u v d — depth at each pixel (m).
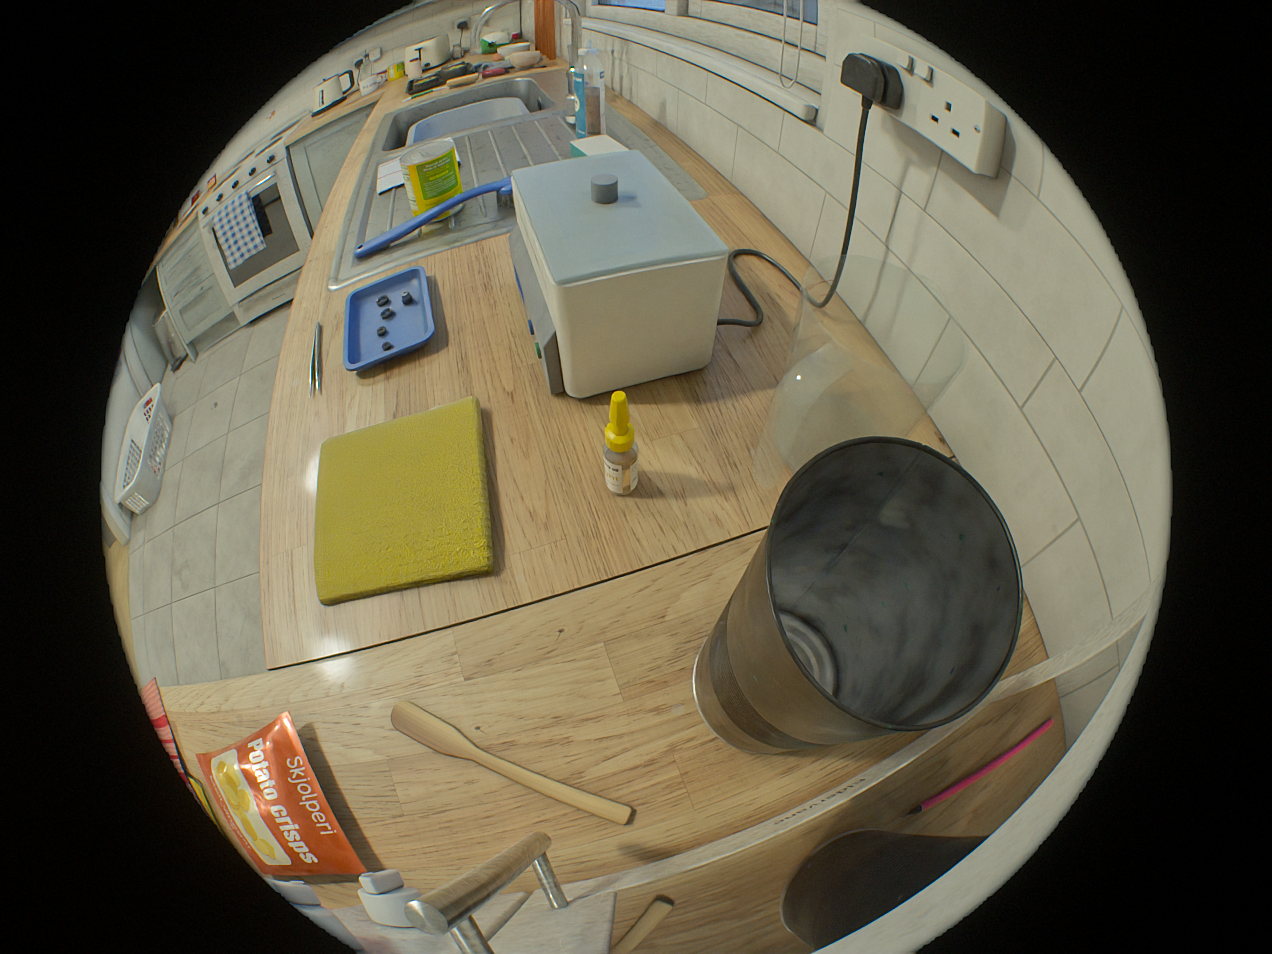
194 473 1.450
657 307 0.360
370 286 0.492
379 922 0.138
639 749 0.298
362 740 0.290
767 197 0.560
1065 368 0.248
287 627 0.325
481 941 0.084
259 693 0.295
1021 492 0.330
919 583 0.216
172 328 1.584
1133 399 0.177
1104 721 0.072
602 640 0.333
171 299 1.356
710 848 0.240
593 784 0.286
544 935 0.139
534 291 0.398
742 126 0.533
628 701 0.314
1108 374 0.201
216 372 1.720
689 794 0.283
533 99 1.006
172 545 1.292
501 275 0.515
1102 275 0.166
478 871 0.121
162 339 1.556
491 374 0.444
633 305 0.351
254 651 1.151
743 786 0.285
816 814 0.224
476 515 0.359
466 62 1.288
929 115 0.230
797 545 0.246
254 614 1.208
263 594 0.337
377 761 0.283
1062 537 0.287
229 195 1.160
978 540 0.170
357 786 0.272
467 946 0.081
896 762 0.248
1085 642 0.182
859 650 0.286
